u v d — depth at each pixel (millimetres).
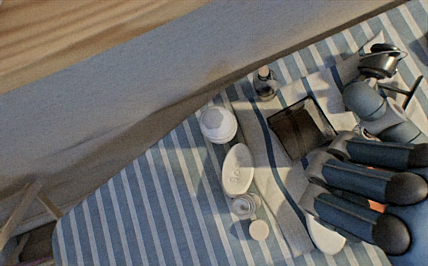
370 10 590
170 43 458
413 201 232
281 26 525
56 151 720
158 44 450
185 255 521
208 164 543
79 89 496
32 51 173
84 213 578
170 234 534
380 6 590
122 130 733
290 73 543
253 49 568
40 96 480
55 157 756
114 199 570
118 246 551
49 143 663
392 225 230
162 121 767
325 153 307
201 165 546
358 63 520
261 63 639
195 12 411
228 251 507
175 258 524
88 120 617
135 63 477
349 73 519
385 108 287
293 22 527
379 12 612
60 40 170
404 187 234
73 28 170
